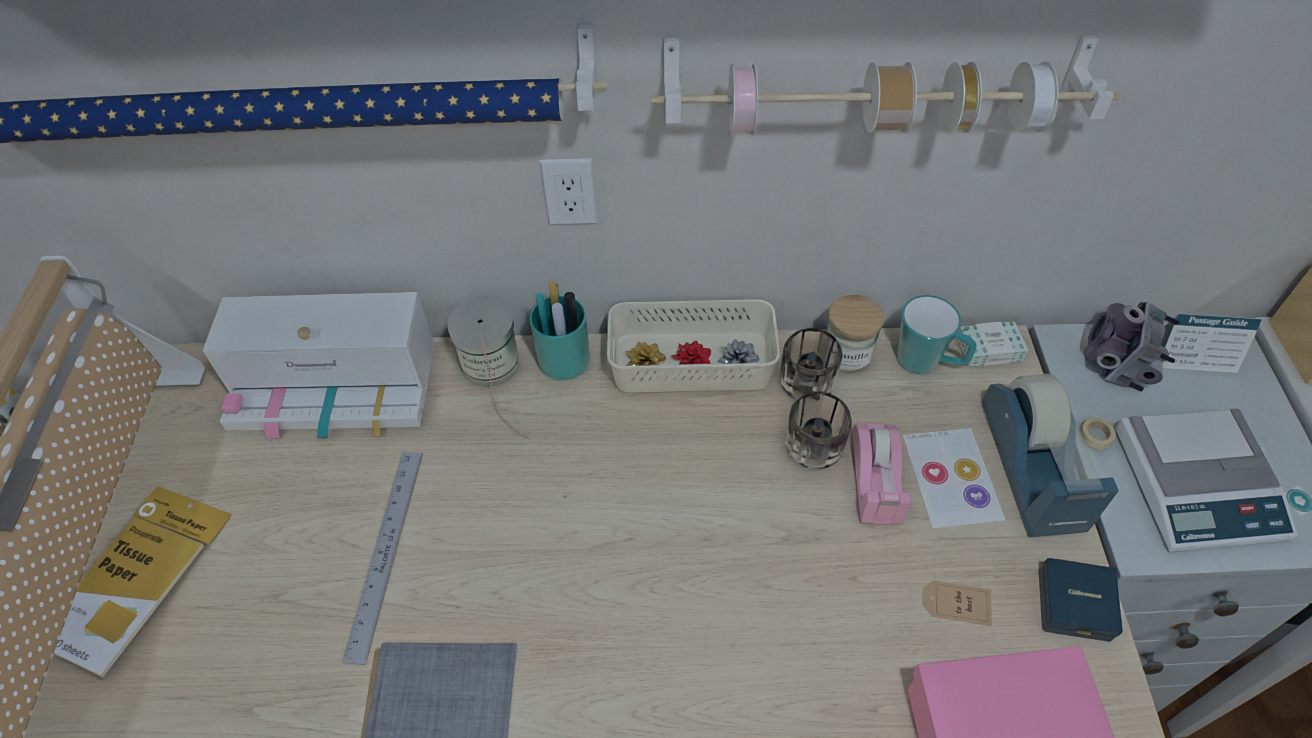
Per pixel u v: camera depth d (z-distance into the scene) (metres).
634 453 1.293
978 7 1.009
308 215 1.245
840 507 1.235
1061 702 0.987
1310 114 1.127
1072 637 1.114
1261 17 1.016
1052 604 1.105
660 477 1.268
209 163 1.167
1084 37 1.031
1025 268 1.356
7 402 1.409
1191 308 1.435
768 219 1.269
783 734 1.049
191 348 1.425
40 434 1.109
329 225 1.261
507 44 1.039
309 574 1.181
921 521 1.219
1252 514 1.186
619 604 1.152
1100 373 1.371
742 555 1.192
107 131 1.003
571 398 1.354
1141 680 1.078
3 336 1.106
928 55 1.059
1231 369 1.366
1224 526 1.179
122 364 1.247
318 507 1.244
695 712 1.066
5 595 1.003
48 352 1.186
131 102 0.992
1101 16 1.017
